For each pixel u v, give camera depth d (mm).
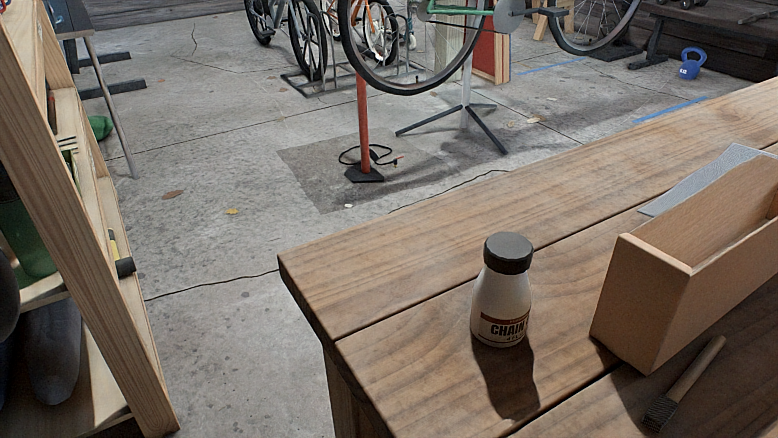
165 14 5190
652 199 651
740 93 935
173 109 3267
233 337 1657
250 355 1593
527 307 437
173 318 1734
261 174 2540
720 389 417
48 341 1324
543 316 488
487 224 616
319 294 522
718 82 3417
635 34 4042
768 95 924
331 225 2162
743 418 395
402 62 3858
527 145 2727
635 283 402
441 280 535
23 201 913
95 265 1039
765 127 815
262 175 2532
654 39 3624
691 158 738
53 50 1954
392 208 2258
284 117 3107
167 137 2924
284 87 3529
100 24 4947
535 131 2867
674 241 472
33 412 1283
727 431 386
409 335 473
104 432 1386
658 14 3444
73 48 3347
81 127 1709
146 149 2803
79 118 1773
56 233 969
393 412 406
